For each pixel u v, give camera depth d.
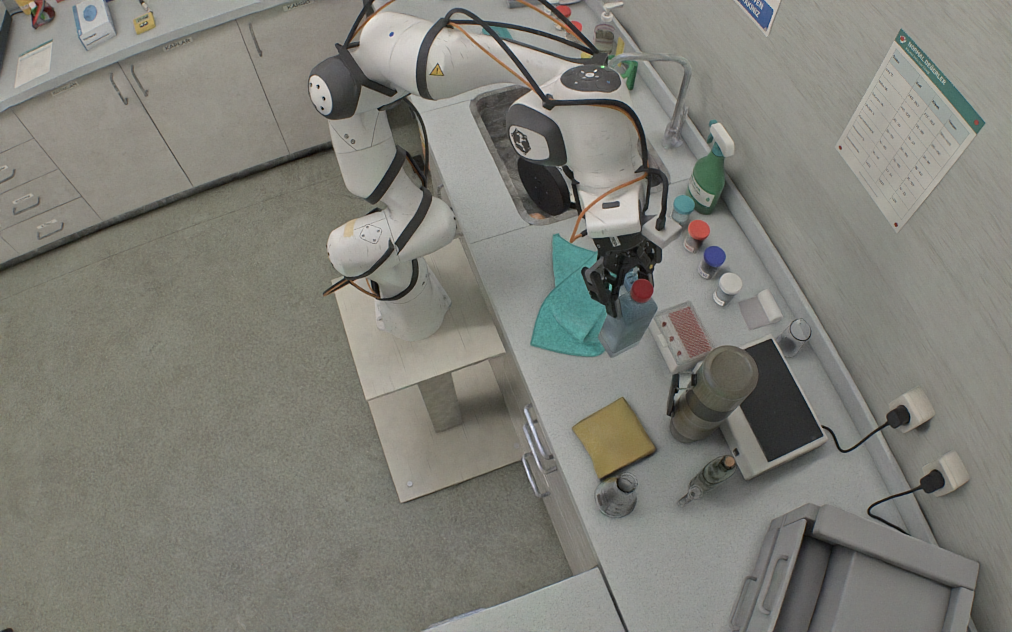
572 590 1.165
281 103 2.406
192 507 2.092
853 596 0.971
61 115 1.995
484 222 1.531
